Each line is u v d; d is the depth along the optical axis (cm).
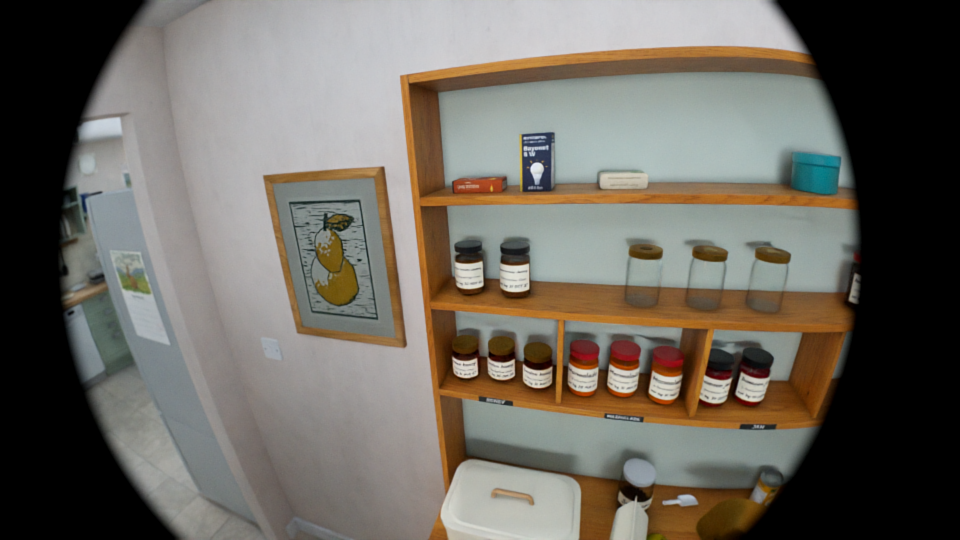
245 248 117.6
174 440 170.7
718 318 62.9
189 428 156.8
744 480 86.0
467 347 86.6
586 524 86.5
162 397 157.0
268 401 141.1
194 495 185.5
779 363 74.7
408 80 66.4
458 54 78.1
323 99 91.7
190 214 120.7
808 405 63.9
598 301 74.4
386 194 93.4
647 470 84.9
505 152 80.8
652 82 67.3
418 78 65.6
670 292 75.5
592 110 72.5
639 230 76.8
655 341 83.0
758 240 69.3
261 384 138.9
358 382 119.7
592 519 87.7
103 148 330.9
